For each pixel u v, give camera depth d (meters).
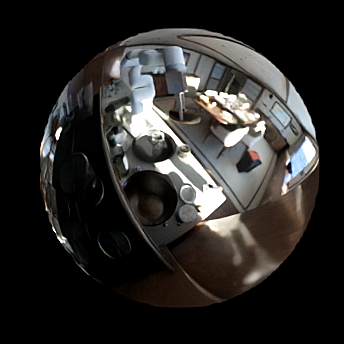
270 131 3.272
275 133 2.881
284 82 0.355
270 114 2.877
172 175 0.640
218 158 2.089
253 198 1.798
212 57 2.297
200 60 2.428
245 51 0.371
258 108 3.135
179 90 0.286
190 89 2.105
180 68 0.248
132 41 0.510
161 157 0.681
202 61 2.498
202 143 2.198
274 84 0.990
